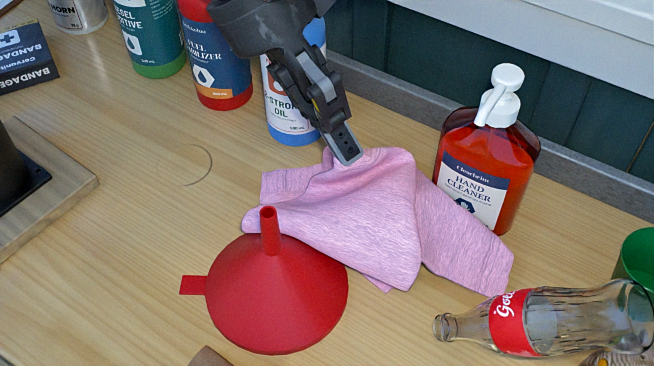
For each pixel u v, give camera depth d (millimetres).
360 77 745
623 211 666
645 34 617
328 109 515
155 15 723
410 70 884
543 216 663
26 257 639
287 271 560
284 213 595
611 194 658
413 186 598
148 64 771
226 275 586
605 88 738
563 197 677
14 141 708
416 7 764
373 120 747
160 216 668
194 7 648
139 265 632
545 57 714
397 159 638
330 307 582
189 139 732
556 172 679
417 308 602
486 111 507
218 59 695
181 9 662
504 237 648
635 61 659
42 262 636
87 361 573
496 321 512
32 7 880
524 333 494
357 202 590
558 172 677
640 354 477
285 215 592
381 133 734
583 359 570
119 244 647
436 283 617
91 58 816
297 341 568
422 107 723
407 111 740
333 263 606
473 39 792
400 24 840
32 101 771
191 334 588
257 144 726
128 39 752
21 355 577
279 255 556
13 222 643
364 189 606
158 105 765
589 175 657
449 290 613
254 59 812
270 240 537
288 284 561
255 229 600
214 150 721
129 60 813
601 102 753
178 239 650
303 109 542
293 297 563
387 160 639
